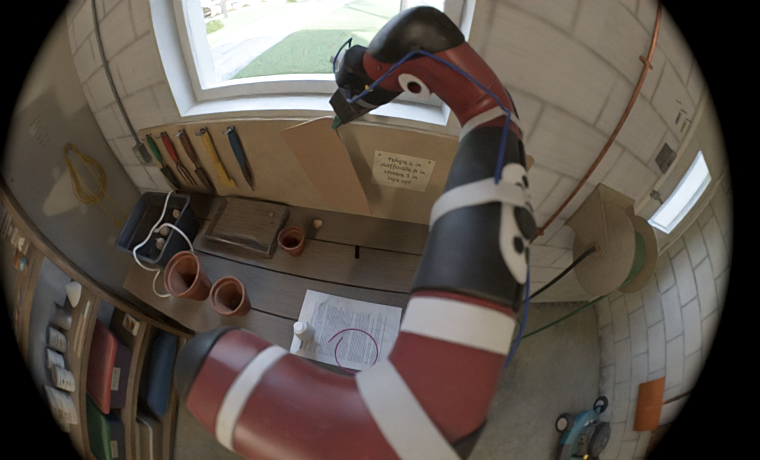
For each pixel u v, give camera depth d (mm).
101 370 438
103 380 411
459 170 203
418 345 135
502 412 1056
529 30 299
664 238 606
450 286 142
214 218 813
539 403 1040
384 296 721
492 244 146
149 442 504
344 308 693
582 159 510
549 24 264
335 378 142
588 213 605
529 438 874
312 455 84
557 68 341
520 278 141
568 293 1346
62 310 326
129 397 530
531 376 1187
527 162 567
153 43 357
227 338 140
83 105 430
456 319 131
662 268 678
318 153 627
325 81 602
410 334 146
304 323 557
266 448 84
